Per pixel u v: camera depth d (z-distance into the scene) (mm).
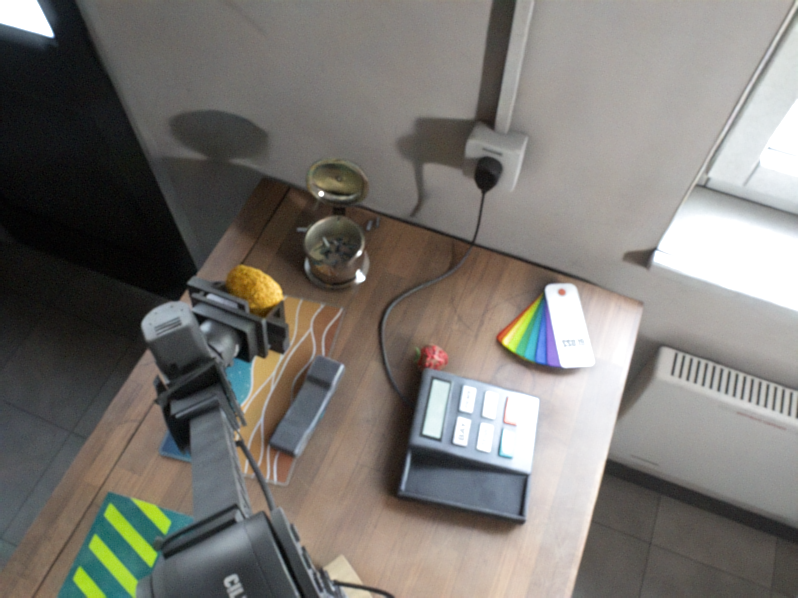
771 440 1213
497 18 832
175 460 954
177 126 1297
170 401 758
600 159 955
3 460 1877
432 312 1086
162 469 947
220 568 328
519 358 1044
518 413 970
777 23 702
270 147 1237
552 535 905
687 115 839
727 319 1134
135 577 869
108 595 857
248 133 1228
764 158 1023
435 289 1109
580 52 826
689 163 899
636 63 808
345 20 927
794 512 1418
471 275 1125
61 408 1962
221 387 721
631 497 1842
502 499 914
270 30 996
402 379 1024
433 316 1082
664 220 1004
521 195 1082
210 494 459
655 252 1056
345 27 937
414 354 1046
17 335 2088
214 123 1243
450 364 1038
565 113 912
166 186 1510
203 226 1600
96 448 962
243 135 1239
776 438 1201
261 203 1201
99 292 2174
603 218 1052
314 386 986
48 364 2036
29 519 1793
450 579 875
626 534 1790
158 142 1371
